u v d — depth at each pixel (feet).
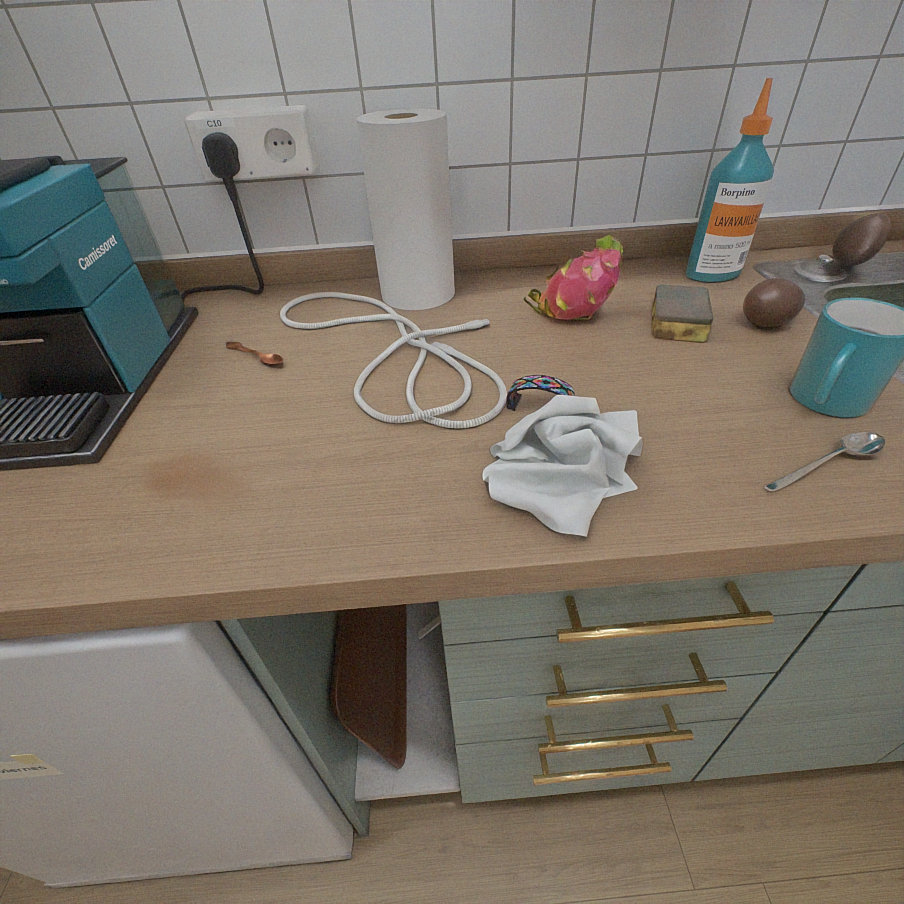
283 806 2.398
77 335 1.741
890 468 1.509
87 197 1.728
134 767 1.966
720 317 2.241
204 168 2.237
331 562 1.342
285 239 2.600
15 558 1.398
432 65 2.179
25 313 1.990
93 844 2.575
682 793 3.421
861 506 1.406
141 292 2.006
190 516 1.487
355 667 2.969
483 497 1.493
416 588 1.337
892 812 3.294
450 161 2.422
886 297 2.461
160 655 1.450
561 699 1.843
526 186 2.517
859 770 3.476
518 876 3.135
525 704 2.158
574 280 2.105
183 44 2.077
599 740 2.161
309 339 2.254
